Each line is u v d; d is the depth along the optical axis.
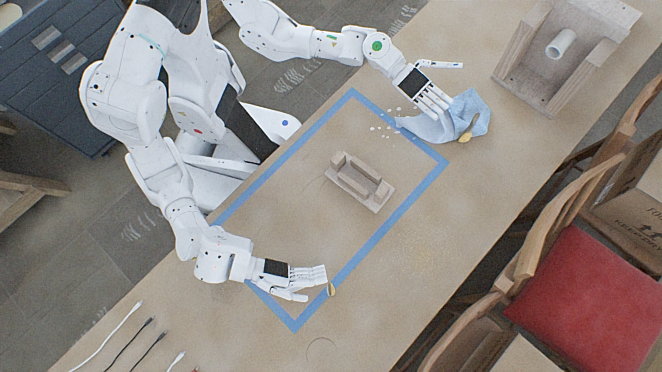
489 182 1.180
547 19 1.099
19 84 1.577
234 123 1.384
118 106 0.833
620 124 1.211
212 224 1.191
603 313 1.296
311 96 2.296
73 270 2.057
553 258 1.399
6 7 1.485
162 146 1.057
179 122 1.273
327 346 1.064
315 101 2.284
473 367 1.283
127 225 2.117
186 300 1.125
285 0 2.528
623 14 1.314
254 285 1.126
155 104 0.868
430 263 1.116
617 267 1.351
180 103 1.128
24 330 1.976
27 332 1.972
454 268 1.108
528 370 1.130
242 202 1.207
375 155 1.229
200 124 1.235
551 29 1.113
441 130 1.238
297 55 1.247
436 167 1.204
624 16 1.311
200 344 1.085
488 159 1.202
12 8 1.482
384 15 2.444
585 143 2.104
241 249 0.902
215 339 1.087
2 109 2.372
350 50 1.187
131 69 0.828
